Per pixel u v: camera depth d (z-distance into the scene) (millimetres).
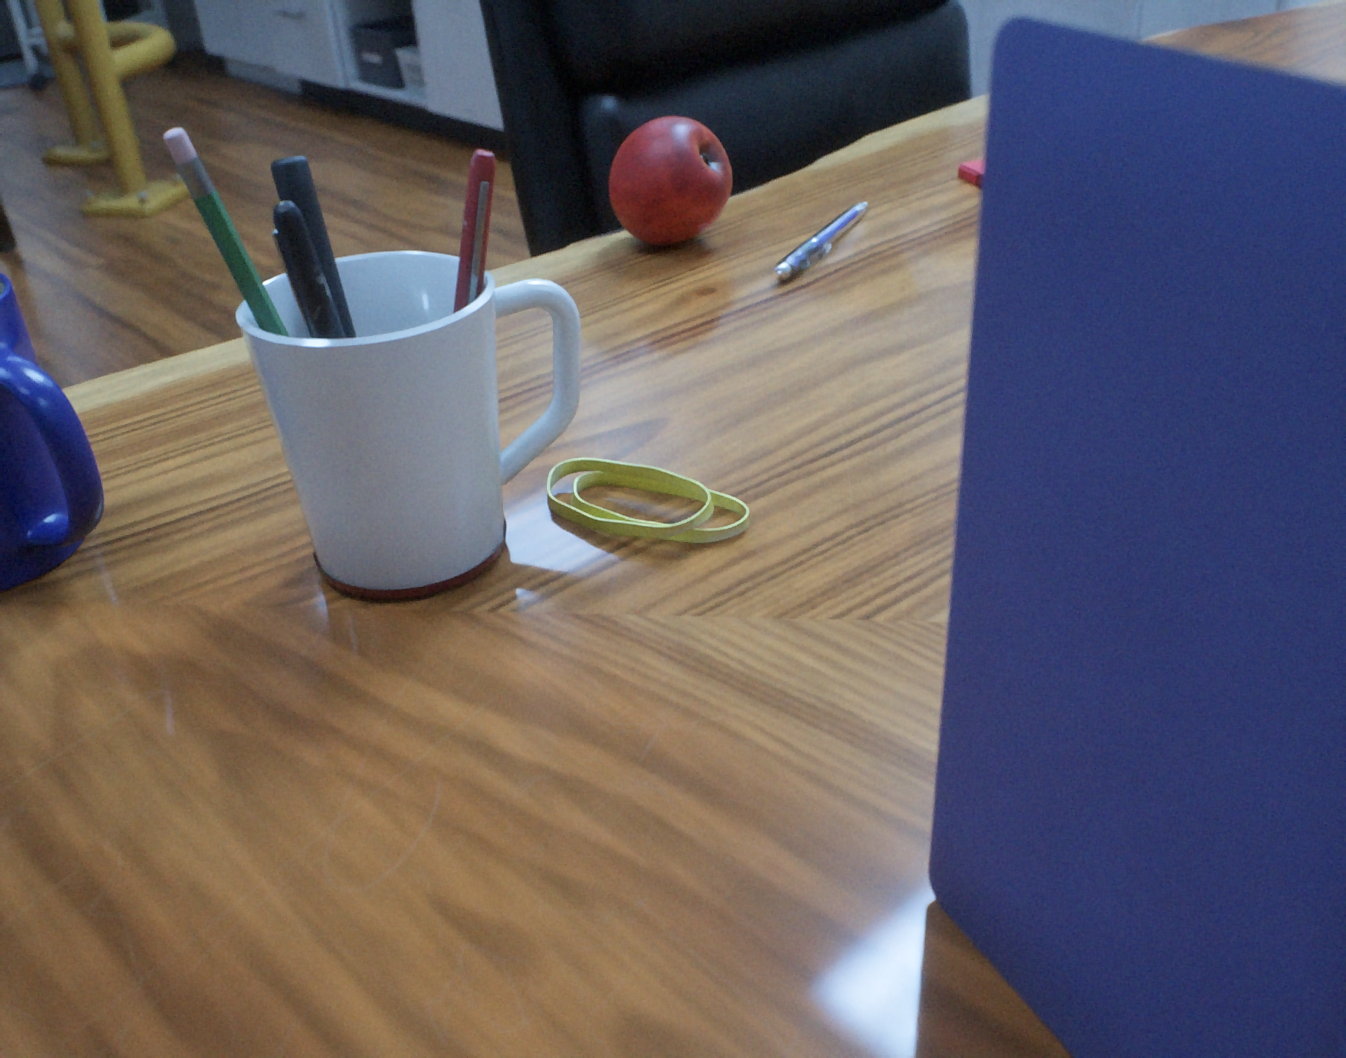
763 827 354
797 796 363
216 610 461
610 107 983
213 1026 307
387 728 399
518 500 517
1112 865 255
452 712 404
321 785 378
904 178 867
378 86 4330
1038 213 223
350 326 459
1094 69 202
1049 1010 291
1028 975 296
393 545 443
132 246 3362
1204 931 234
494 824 360
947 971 309
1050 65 211
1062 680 253
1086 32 202
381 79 4293
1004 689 273
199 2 5038
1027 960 294
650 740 387
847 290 696
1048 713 261
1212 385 198
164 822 368
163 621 456
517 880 342
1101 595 236
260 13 4703
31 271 3231
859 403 577
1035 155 220
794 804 361
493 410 448
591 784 372
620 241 786
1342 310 173
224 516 519
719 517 498
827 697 400
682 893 335
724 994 307
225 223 400
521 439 486
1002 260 236
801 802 361
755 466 531
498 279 740
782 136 1085
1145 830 242
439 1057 296
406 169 3866
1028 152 221
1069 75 208
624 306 693
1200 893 233
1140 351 210
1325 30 1202
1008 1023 296
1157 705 230
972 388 255
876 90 1163
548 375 621
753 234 784
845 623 433
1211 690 216
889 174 877
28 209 3711
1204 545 208
